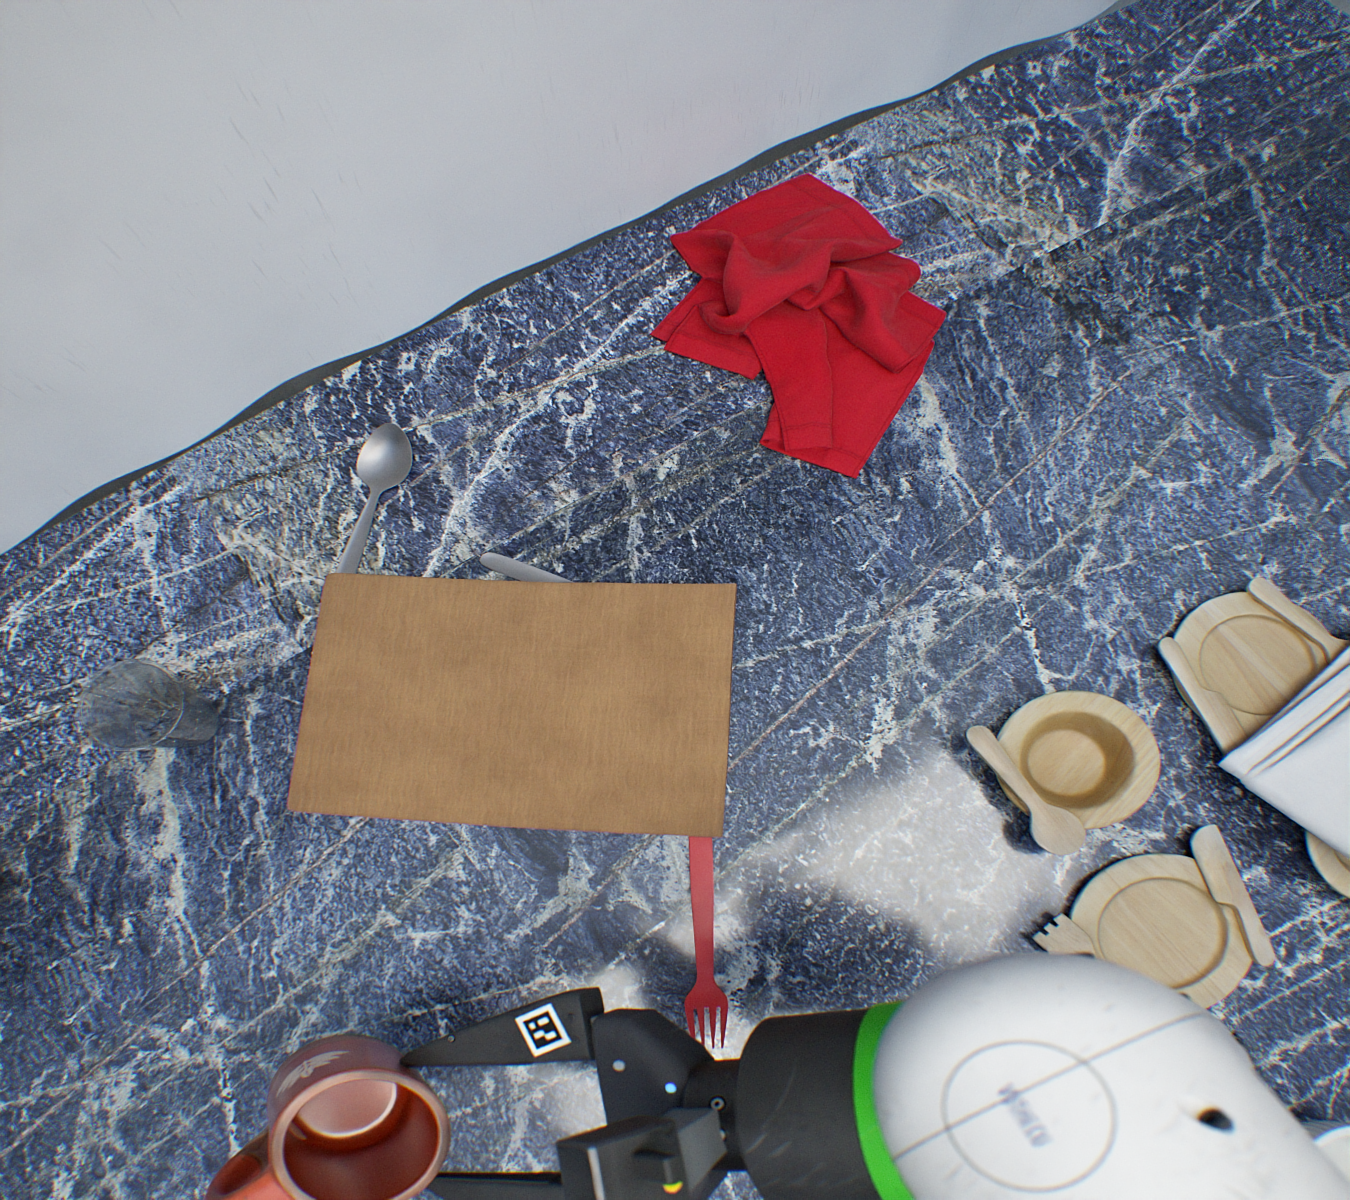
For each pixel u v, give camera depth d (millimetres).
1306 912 692
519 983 684
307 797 721
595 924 697
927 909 698
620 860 711
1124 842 710
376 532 789
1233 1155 234
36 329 607
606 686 739
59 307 605
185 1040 671
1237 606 752
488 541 786
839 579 774
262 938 694
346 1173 512
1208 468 801
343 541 787
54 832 717
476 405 822
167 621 768
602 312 849
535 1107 658
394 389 828
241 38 516
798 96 852
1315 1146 250
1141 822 714
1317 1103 651
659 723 732
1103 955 678
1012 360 833
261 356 783
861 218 868
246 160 590
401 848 714
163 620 768
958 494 795
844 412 815
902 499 794
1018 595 769
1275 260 866
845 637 760
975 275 859
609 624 750
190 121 541
